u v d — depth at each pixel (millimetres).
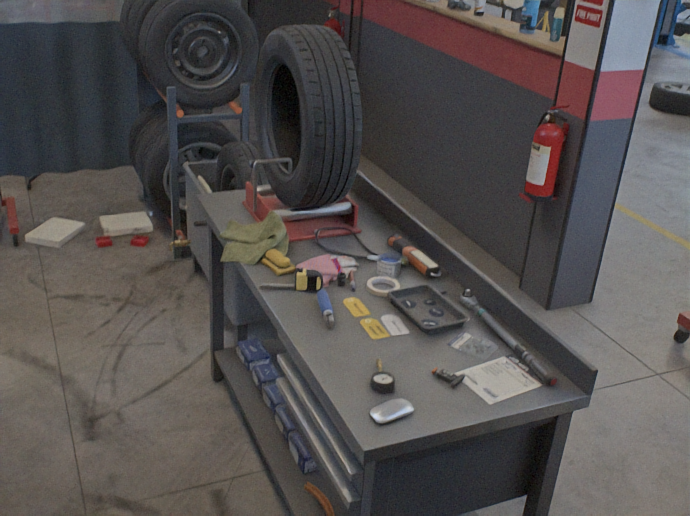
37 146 5031
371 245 2737
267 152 2888
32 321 3767
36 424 3094
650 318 4172
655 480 3025
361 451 1777
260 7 8180
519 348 2135
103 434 3065
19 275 4165
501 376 2060
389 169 5876
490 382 2032
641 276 4621
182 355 3588
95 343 3632
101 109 5064
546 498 2171
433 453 1973
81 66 4924
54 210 4947
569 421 2057
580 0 3634
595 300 4316
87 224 4790
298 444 2723
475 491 2112
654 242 5082
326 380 1997
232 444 3060
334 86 2446
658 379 3654
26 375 3378
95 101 5025
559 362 2094
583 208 3951
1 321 3750
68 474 2857
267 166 2887
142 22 4219
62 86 4915
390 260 2537
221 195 3062
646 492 2961
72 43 4856
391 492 1974
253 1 8310
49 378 3369
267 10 7987
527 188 3915
